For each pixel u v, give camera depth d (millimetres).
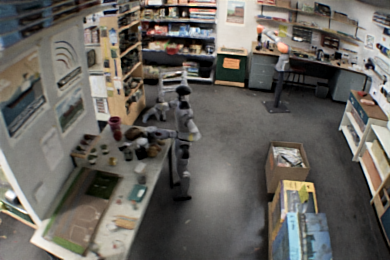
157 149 2231
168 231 2450
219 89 5190
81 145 2026
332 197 2807
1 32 731
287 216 1862
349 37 4399
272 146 2949
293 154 2883
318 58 4568
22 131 1301
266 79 4964
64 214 1571
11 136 1187
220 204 2771
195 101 4730
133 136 2348
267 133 3937
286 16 4714
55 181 1733
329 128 4118
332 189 2921
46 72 1484
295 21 4721
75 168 2017
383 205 2463
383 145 2558
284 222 1945
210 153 3506
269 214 2507
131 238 1509
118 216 1636
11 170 1192
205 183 3037
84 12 1399
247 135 3879
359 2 4047
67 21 1192
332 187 2951
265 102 4769
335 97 4866
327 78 5272
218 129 3992
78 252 1328
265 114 4420
